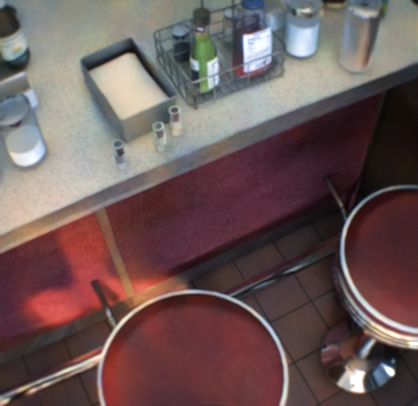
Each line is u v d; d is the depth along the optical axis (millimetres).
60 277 1410
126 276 1559
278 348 1024
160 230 1466
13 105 854
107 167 941
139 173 931
